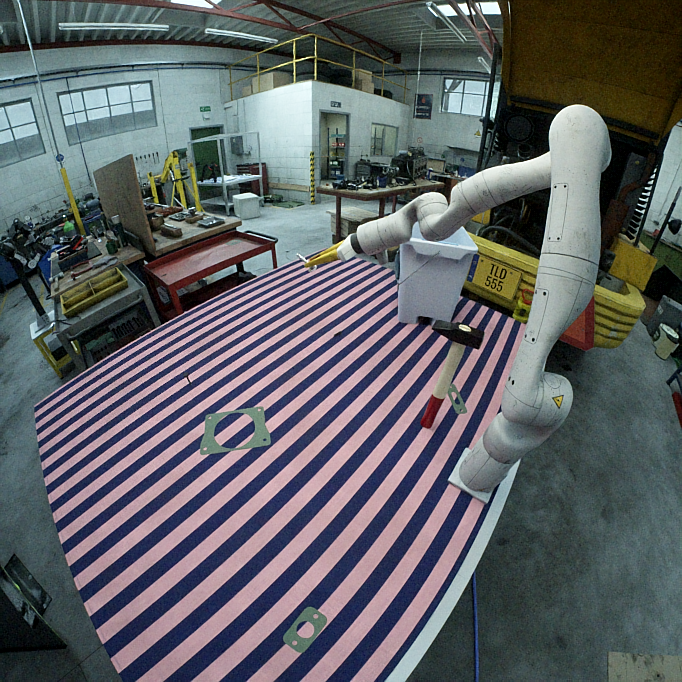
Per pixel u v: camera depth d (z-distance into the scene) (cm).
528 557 100.9
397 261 103.9
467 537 48.5
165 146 517.0
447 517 52.2
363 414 73.1
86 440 60.2
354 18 370.4
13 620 44.9
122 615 31.7
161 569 40.6
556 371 200.5
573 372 199.6
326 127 859.1
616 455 136.9
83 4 165.2
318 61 666.2
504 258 148.6
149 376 80.4
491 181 39.0
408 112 665.7
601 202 164.2
